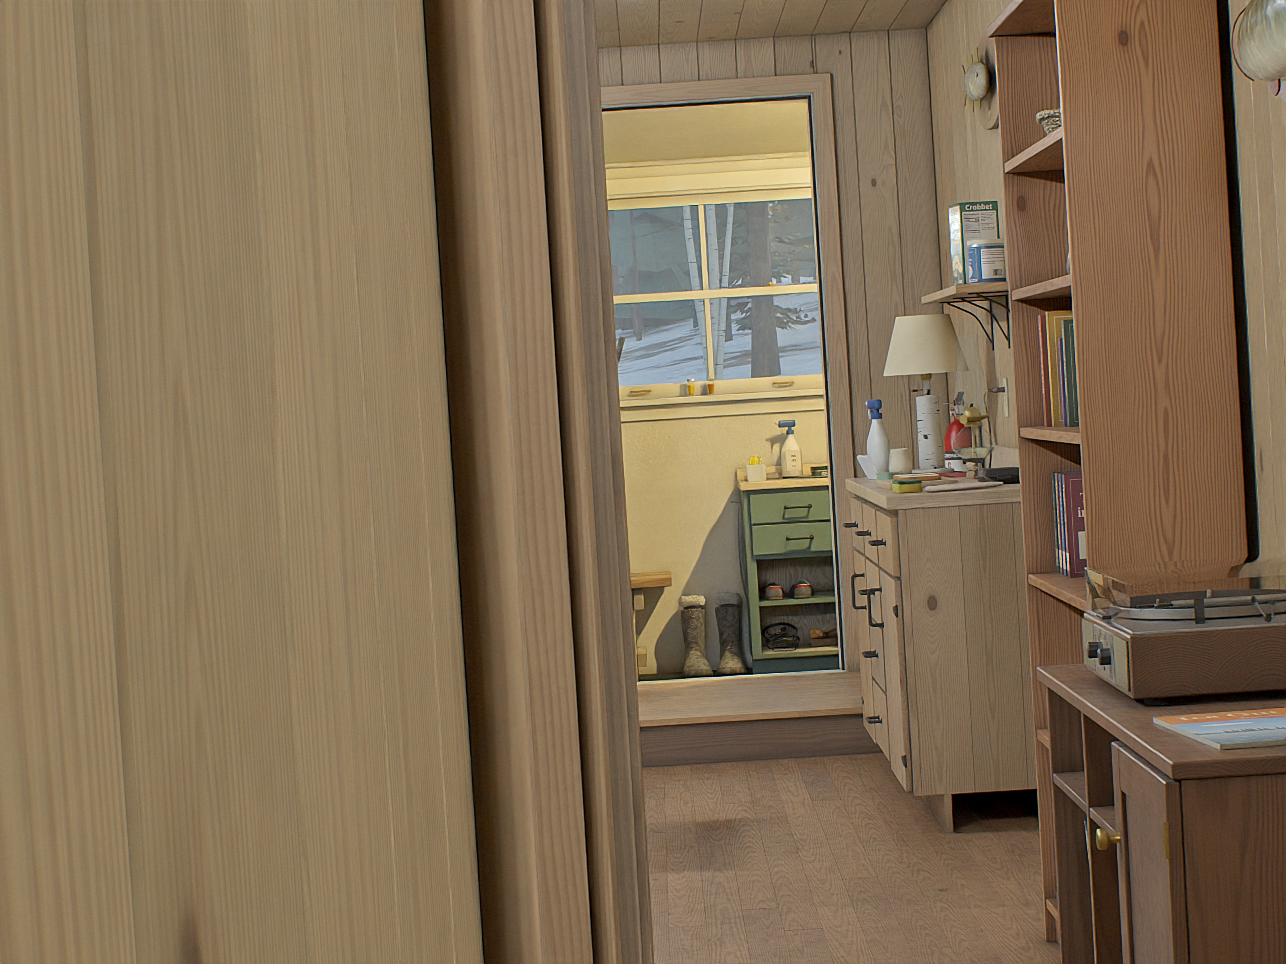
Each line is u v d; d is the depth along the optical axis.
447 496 0.778
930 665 7.471
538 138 1.717
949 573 7.464
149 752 0.310
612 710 1.827
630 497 12.204
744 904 6.630
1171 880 3.472
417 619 0.660
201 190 0.371
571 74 1.815
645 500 12.204
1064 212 5.929
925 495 7.453
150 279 0.329
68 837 0.266
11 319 0.255
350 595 0.520
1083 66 5.044
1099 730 4.262
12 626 0.248
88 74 0.299
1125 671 4.040
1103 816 4.170
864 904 6.534
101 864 0.280
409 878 0.601
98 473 0.291
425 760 0.658
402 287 0.674
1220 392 5.060
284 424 0.441
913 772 7.480
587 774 1.735
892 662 7.696
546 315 1.720
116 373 0.304
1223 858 3.469
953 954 5.904
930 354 8.711
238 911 0.365
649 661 12.225
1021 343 5.937
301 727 0.439
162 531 0.327
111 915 0.283
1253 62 4.246
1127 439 5.063
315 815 0.450
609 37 9.946
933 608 7.467
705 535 12.208
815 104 10.224
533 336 1.721
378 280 0.614
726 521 12.206
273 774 0.405
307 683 0.450
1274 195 4.780
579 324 1.753
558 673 1.727
